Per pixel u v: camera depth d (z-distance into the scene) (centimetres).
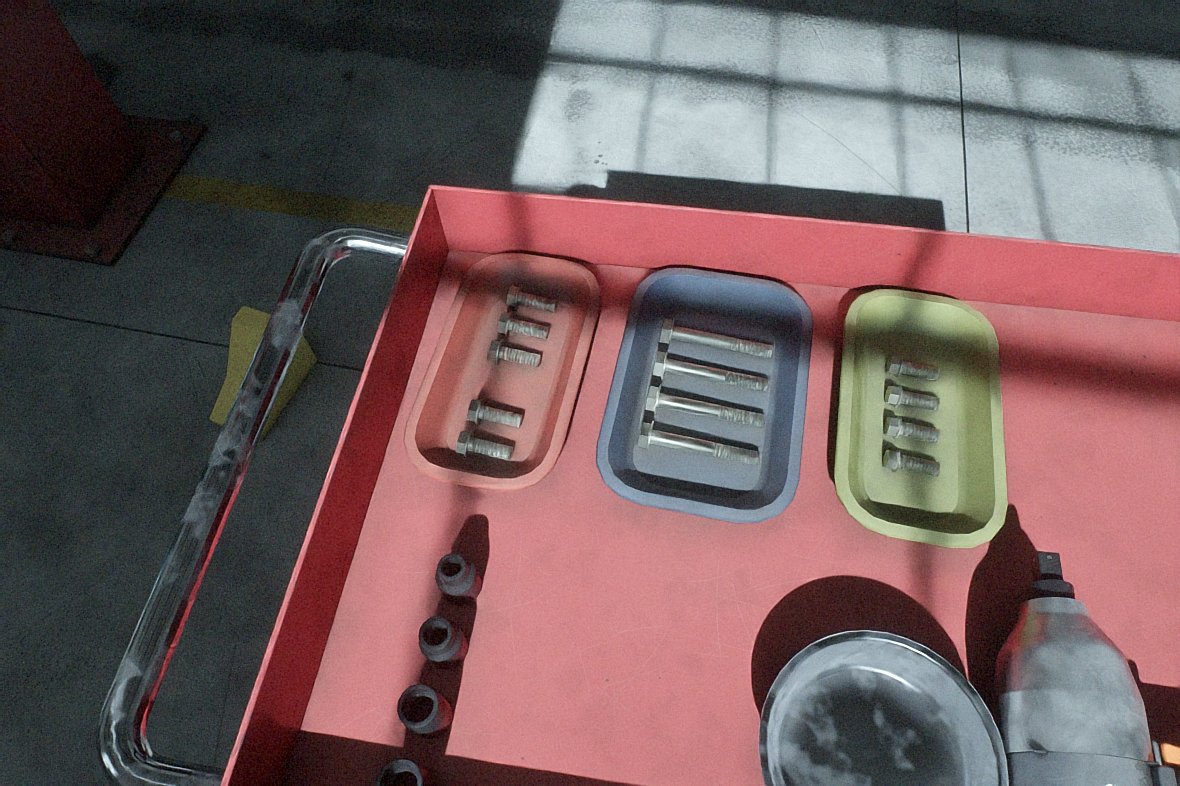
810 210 172.1
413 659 47.4
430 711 45.8
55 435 147.7
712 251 59.8
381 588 49.7
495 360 57.1
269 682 40.9
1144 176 175.2
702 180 177.7
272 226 174.2
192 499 46.7
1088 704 38.1
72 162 165.2
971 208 171.2
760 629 47.7
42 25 151.7
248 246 171.3
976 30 204.2
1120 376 56.3
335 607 48.8
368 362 50.3
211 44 210.3
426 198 57.7
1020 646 41.6
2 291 166.8
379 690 46.5
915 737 42.9
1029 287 57.9
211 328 159.9
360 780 43.9
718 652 47.1
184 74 203.8
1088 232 166.8
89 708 121.5
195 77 203.0
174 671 124.3
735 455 52.5
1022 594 48.3
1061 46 200.1
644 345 57.6
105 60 208.4
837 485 50.0
